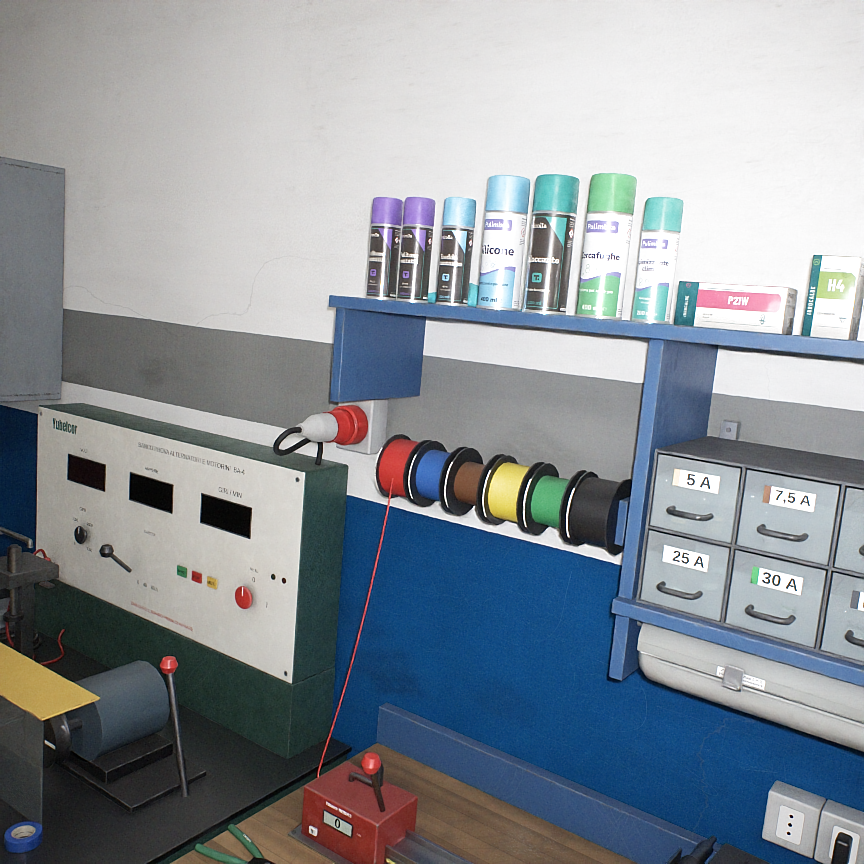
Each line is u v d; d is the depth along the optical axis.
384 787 1.450
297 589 1.699
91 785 1.598
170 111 2.033
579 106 1.436
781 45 1.248
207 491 1.832
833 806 1.268
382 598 1.768
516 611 1.583
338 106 1.736
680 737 1.418
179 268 2.057
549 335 1.501
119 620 2.054
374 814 1.372
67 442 2.124
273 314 1.887
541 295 1.253
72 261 2.309
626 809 1.463
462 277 1.344
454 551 1.654
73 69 2.241
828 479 1.028
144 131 2.094
